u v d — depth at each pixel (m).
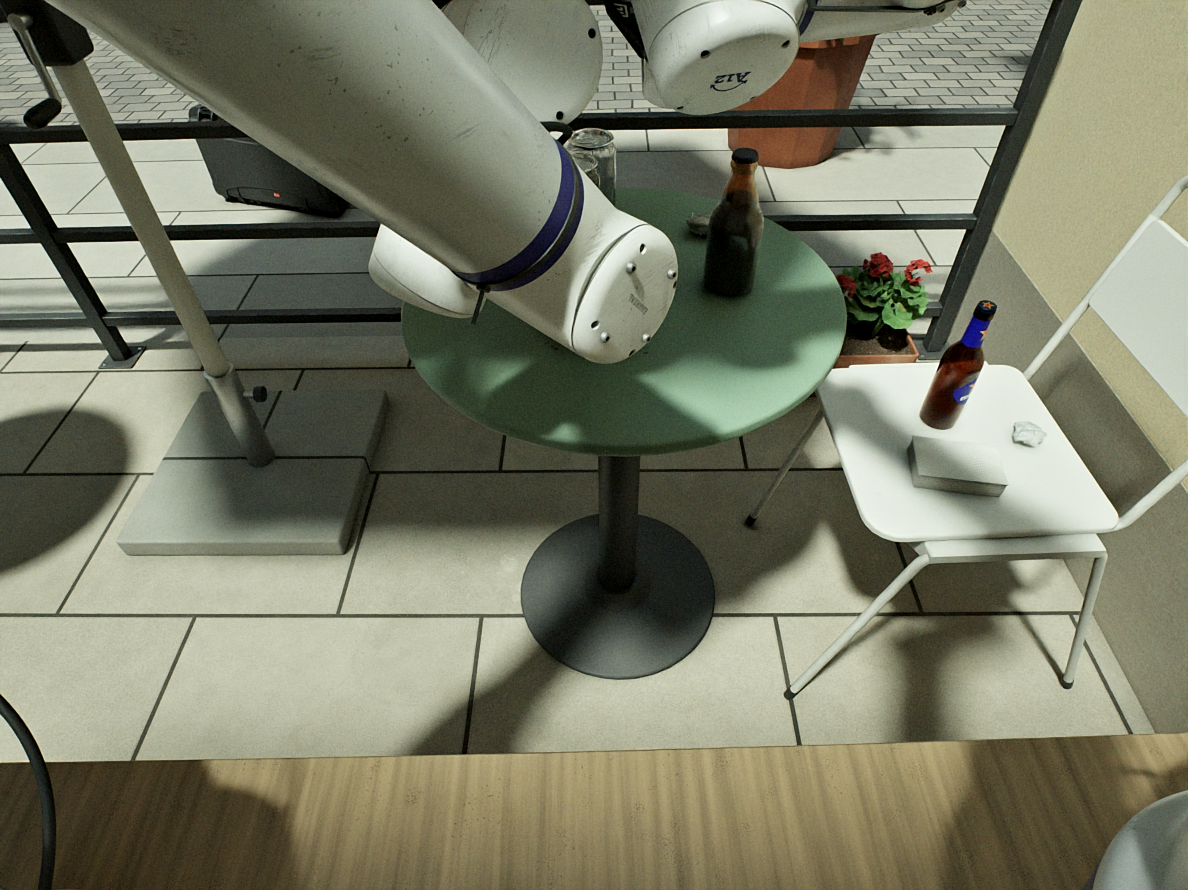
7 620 1.503
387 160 0.319
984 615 1.465
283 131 0.295
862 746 0.607
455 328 0.938
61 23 1.044
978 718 1.317
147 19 0.239
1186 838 0.234
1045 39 1.474
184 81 0.269
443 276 0.560
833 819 0.568
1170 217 1.254
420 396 1.968
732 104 0.527
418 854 0.556
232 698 1.374
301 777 0.599
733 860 0.549
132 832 0.571
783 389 0.842
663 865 0.548
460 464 1.789
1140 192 1.324
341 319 1.992
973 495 1.084
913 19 0.532
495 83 0.351
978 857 0.546
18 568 1.595
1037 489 1.090
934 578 1.529
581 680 1.386
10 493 1.752
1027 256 1.686
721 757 0.603
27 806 0.586
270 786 0.594
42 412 1.956
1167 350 1.020
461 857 0.554
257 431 1.660
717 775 0.593
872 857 0.548
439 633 1.463
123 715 1.354
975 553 1.031
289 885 0.543
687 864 0.548
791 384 0.848
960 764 0.595
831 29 0.519
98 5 0.233
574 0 0.480
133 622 1.494
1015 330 1.729
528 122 0.376
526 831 0.567
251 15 0.248
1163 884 0.241
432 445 1.837
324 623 1.484
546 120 0.508
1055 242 1.580
